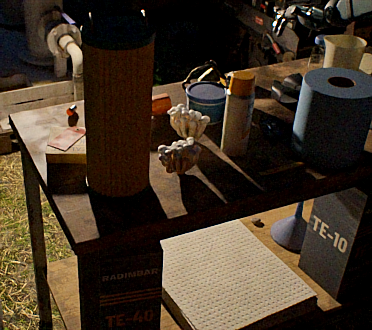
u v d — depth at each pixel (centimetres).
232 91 132.5
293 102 164.0
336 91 127.7
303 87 133.0
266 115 157.8
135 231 118.7
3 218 256.0
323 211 170.0
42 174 135.6
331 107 127.2
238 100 132.1
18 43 365.6
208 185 130.7
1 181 279.6
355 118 127.5
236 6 342.2
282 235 196.3
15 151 303.2
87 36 107.1
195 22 398.6
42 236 182.2
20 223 252.8
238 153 140.1
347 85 134.1
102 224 119.7
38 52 332.2
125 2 498.6
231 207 125.6
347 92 127.2
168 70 386.2
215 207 124.1
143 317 148.3
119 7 498.7
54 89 305.2
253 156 140.5
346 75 134.6
